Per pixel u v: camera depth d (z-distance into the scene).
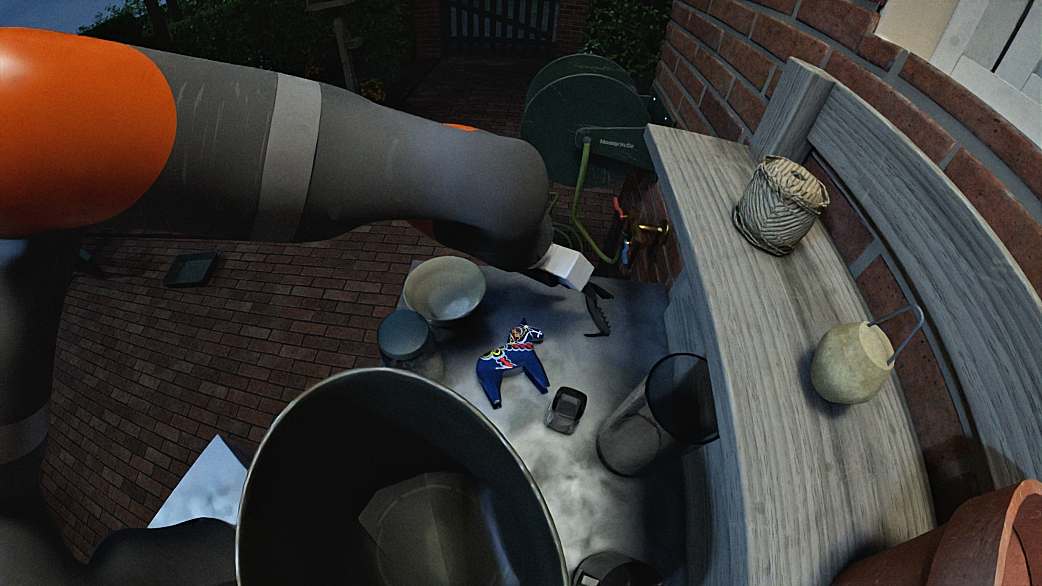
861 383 0.158
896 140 0.196
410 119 0.247
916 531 0.131
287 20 3.098
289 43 3.404
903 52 0.178
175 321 1.471
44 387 0.117
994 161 0.116
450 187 0.264
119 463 0.970
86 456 0.928
